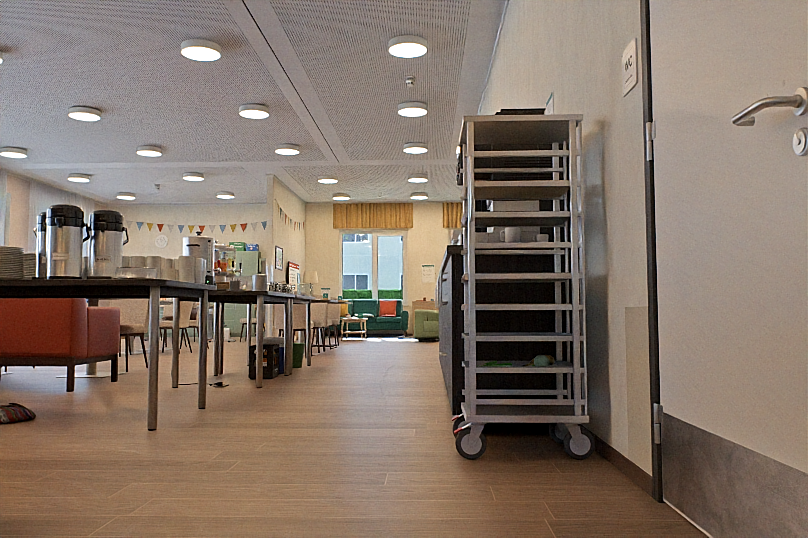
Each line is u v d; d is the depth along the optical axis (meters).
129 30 6.628
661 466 2.103
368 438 3.182
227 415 3.905
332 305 11.933
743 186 1.548
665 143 2.053
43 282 3.427
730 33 1.610
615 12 2.589
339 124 9.976
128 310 7.276
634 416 2.368
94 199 16.441
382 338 15.250
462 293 3.244
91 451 2.900
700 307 1.796
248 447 2.978
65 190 15.278
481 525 1.882
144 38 6.822
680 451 1.940
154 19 6.381
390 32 6.691
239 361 8.206
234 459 2.735
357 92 8.516
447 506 2.067
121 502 2.119
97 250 3.638
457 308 3.240
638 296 2.324
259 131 10.347
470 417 2.708
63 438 3.202
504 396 3.205
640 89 2.291
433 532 1.823
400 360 8.305
